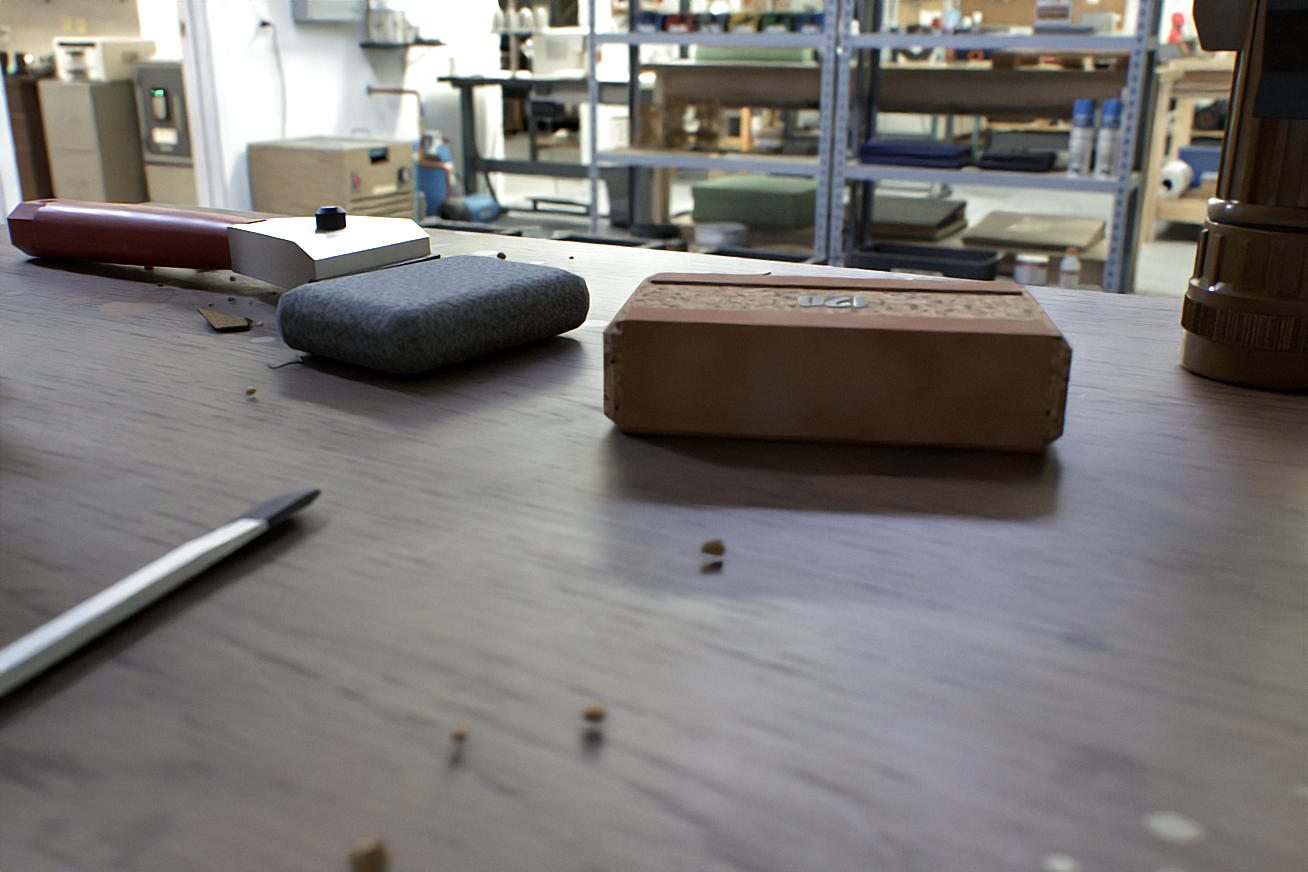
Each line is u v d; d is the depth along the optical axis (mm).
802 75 4606
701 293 337
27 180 6568
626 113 8090
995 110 4434
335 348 363
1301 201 336
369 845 147
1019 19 10504
